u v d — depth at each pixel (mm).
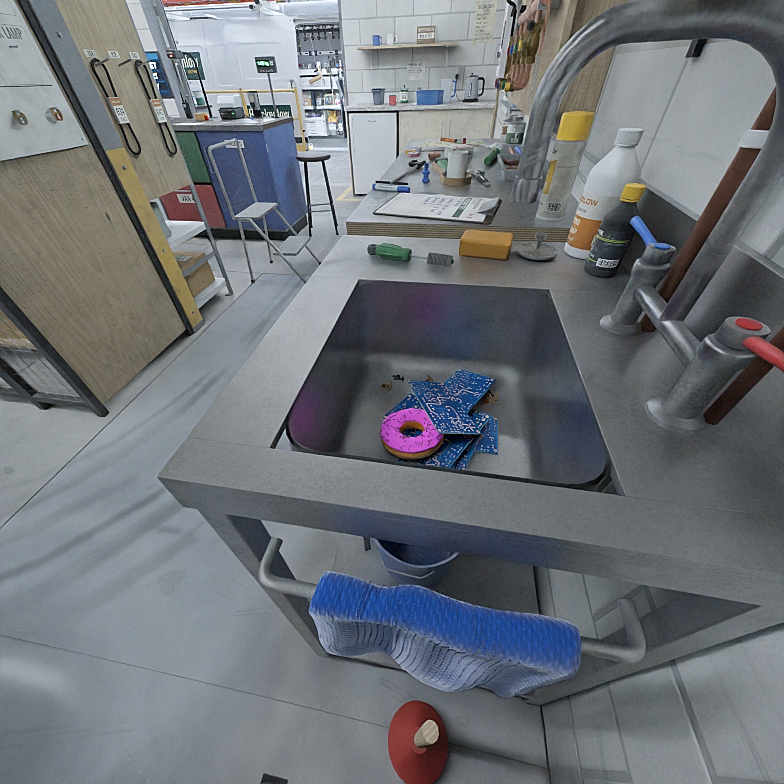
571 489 308
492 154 1368
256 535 442
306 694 890
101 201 1535
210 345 2062
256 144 2773
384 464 333
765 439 340
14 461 1464
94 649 974
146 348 1840
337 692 891
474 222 847
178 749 826
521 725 840
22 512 1289
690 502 297
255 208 2503
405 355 729
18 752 833
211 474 329
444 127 3825
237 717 863
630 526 283
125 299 1693
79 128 1413
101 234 1548
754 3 230
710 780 385
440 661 386
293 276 2747
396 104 3970
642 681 504
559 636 298
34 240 1307
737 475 315
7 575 1127
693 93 528
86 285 1506
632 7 240
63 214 1393
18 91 1215
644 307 423
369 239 787
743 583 272
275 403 399
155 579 1103
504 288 597
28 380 1859
